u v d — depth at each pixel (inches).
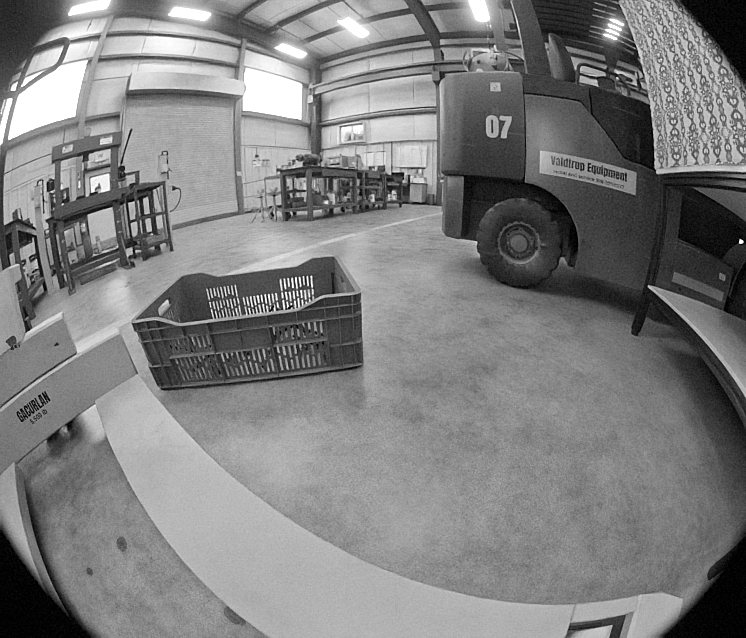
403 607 6.62
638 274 34.32
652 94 15.12
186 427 18.74
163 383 22.62
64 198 105.29
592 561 7.50
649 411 17.32
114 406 15.48
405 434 19.98
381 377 26.66
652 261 26.56
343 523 13.11
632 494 10.54
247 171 299.14
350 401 23.50
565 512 11.64
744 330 11.91
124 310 41.49
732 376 7.36
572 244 47.32
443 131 47.12
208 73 193.65
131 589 4.37
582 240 39.22
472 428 20.11
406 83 297.41
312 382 25.81
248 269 63.61
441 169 51.34
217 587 6.26
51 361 10.99
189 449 13.84
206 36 156.12
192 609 5.45
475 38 222.89
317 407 22.68
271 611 5.86
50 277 55.93
